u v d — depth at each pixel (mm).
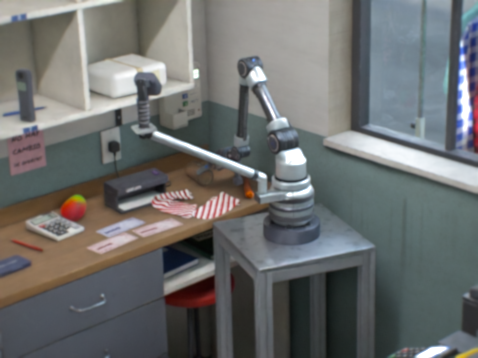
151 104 3905
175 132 4012
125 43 3755
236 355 4290
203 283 3852
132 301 3466
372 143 3588
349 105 3692
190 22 3581
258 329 3361
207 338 4376
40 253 3399
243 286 4145
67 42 3367
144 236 3495
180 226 3562
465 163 3399
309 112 3696
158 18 3678
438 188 3363
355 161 3595
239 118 3576
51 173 3693
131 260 3421
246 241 3451
